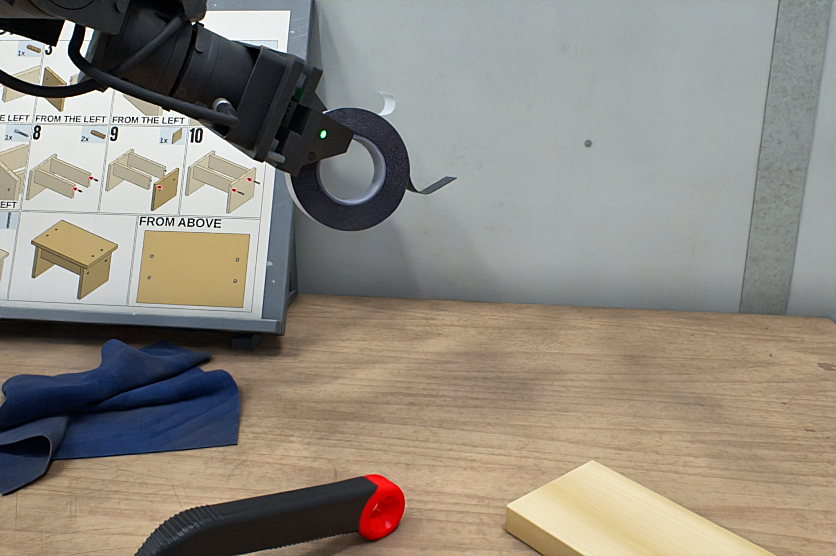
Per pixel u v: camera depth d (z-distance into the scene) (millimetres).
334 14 797
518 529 481
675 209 809
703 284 829
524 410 636
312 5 788
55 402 604
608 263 837
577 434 601
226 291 746
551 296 857
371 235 864
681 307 840
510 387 674
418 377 693
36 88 450
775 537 485
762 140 775
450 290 871
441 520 502
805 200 789
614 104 786
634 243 826
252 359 730
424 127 819
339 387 676
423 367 712
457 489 534
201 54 503
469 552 473
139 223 768
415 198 844
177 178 771
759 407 639
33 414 599
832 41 741
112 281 762
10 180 793
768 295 822
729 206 801
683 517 473
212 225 758
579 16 765
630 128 791
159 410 636
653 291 839
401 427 612
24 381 619
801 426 610
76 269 769
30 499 525
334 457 572
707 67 763
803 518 502
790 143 773
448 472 553
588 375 695
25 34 475
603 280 843
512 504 486
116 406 632
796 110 763
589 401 650
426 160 830
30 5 413
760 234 804
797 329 790
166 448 581
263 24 786
